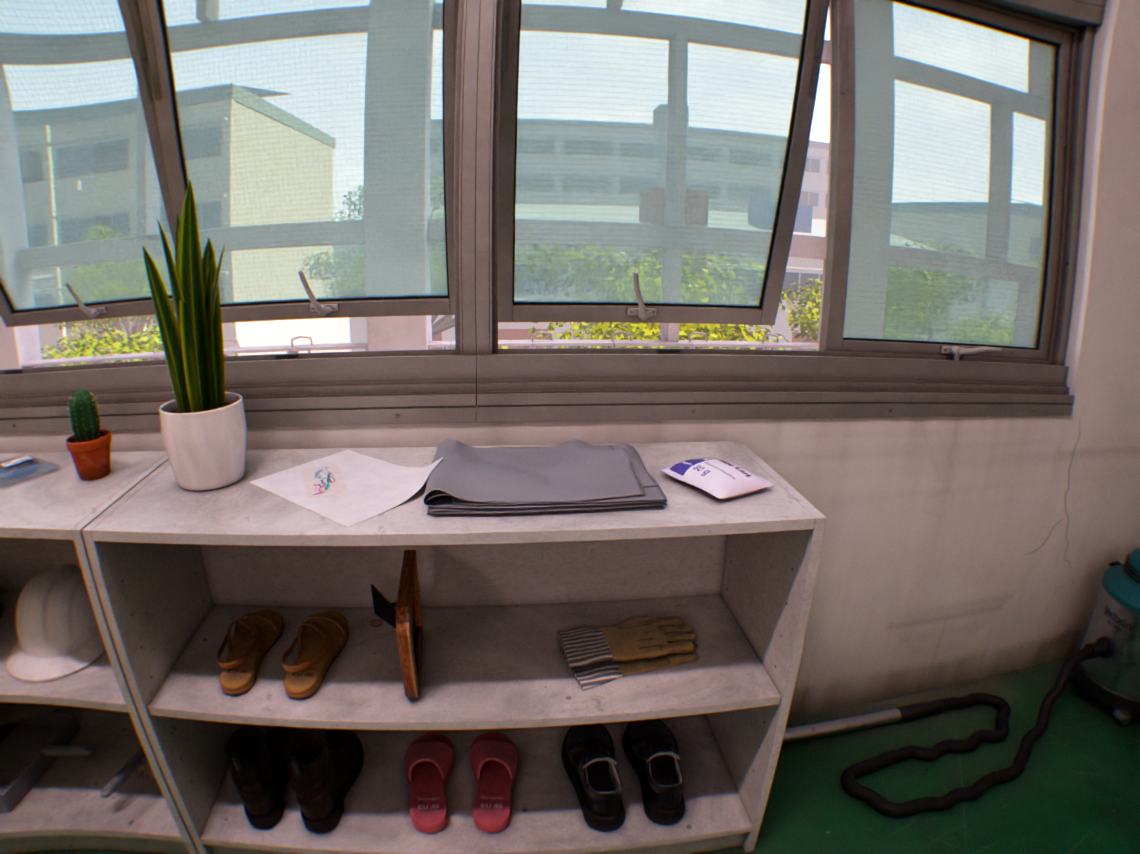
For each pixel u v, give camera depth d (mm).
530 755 1348
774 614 1099
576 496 971
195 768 1053
